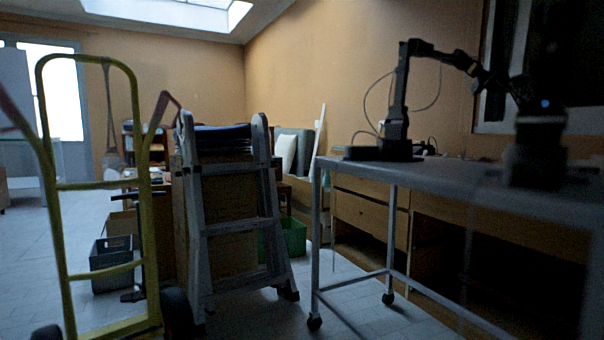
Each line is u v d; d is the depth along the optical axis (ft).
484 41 5.373
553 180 2.283
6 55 10.385
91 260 5.473
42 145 3.263
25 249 7.601
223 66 17.902
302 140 10.509
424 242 5.412
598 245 1.642
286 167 10.545
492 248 5.364
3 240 8.192
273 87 14.436
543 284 4.697
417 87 6.766
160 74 16.525
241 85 18.520
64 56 3.432
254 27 15.691
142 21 14.971
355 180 6.511
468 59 3.951
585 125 4.209
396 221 5.478
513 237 3.695
